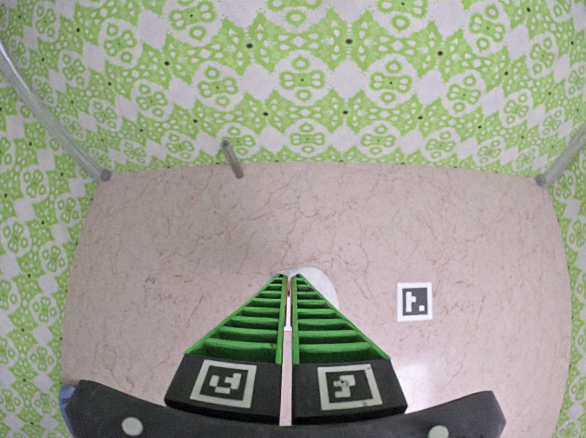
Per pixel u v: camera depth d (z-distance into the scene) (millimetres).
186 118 610
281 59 450
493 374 409
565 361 318
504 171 663
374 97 518
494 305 498
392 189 690
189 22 358
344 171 733
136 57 414
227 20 364
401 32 355
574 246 444
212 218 709
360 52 416
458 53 358
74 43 322
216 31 385
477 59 352
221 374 67
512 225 587
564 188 508
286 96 542
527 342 417
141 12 312
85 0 230
